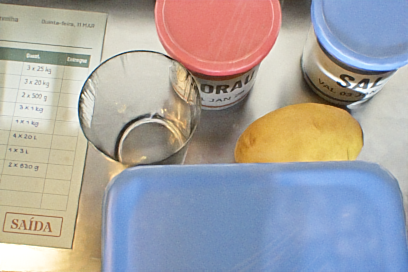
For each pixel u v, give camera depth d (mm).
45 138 523
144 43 556
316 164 416
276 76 549
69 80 540
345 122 485
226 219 404
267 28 453
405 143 533
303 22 567
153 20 563
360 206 410
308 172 414
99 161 520
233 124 534
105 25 558
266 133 478
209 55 444
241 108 539
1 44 548
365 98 529
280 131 475
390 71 476
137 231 400
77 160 517
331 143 474
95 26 557
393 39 453
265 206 408
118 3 568
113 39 556
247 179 412
